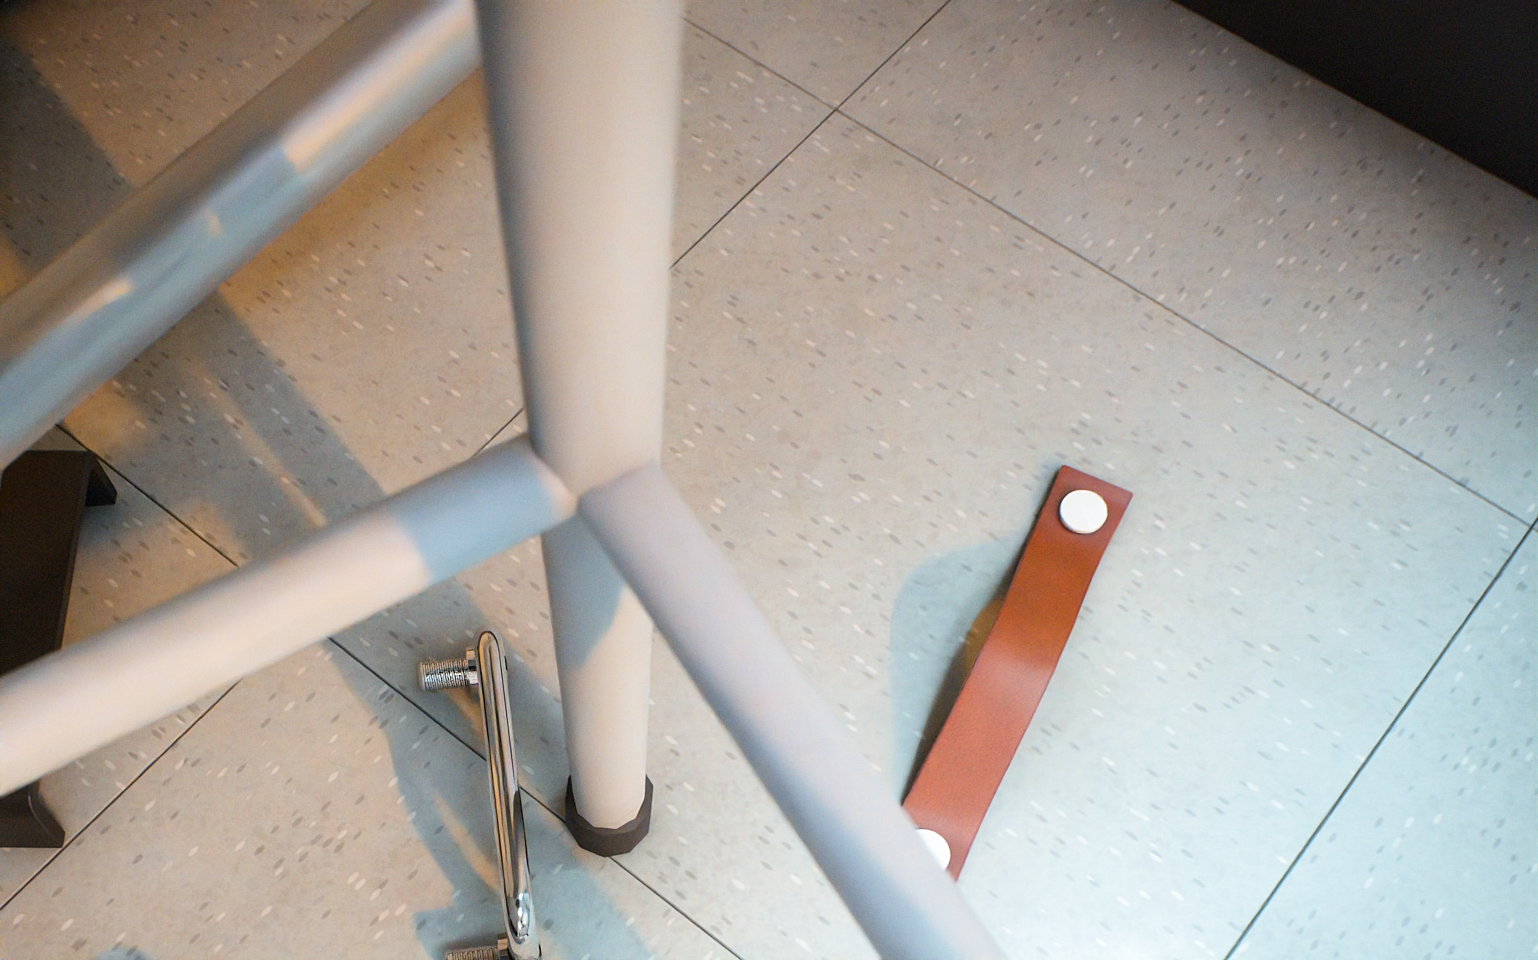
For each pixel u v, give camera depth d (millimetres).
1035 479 484
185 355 501
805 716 201
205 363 500
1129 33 559
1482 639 463
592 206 155
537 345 185
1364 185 532
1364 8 520
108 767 444
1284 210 527
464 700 453
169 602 208
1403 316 510
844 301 511
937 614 466
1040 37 558
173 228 303
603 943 425
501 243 520
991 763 434
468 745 448
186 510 478
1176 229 524
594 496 216
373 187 529
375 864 433
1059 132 540
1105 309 510
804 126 541
